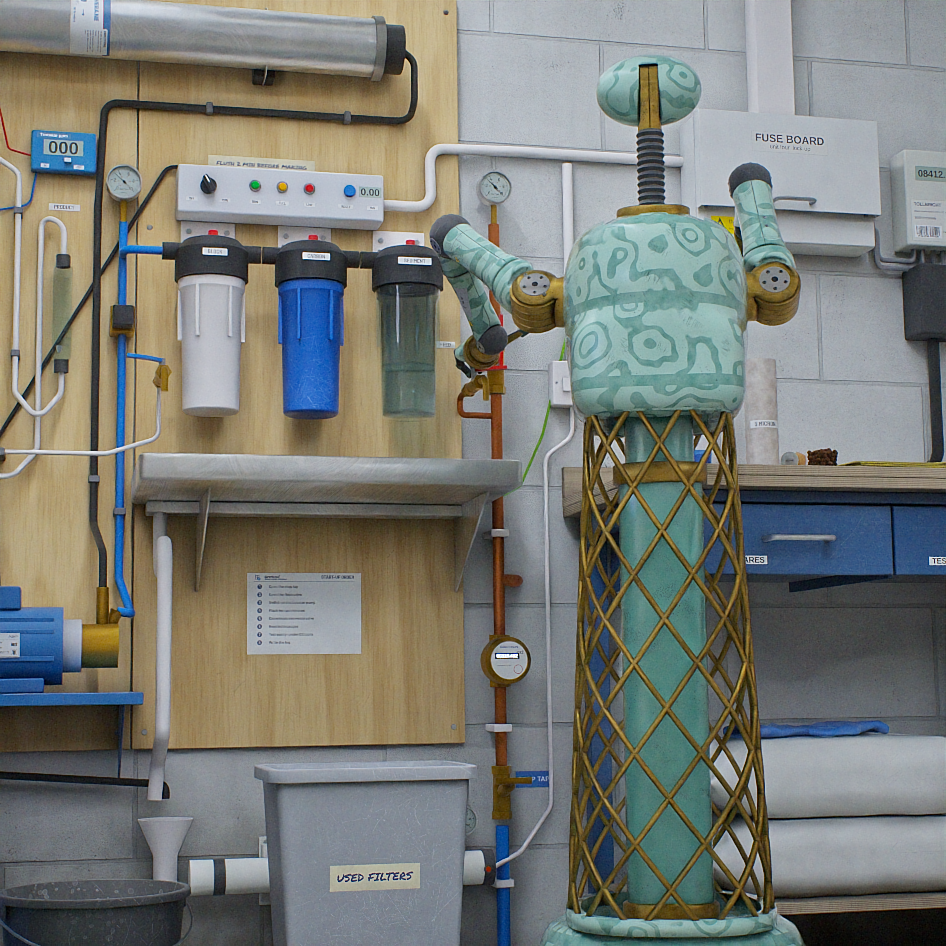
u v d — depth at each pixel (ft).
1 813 9.909
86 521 10.166
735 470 8.174
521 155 11.089
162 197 10.508
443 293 10.850
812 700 11.156
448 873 8.798
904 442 11.535
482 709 10.640
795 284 8.780
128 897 8.219
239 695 10.249
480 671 10.669
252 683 10.276
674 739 8.019
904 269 11.567
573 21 11.348
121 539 10.077
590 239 8.312
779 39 11.494
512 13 11.254
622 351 8.060
